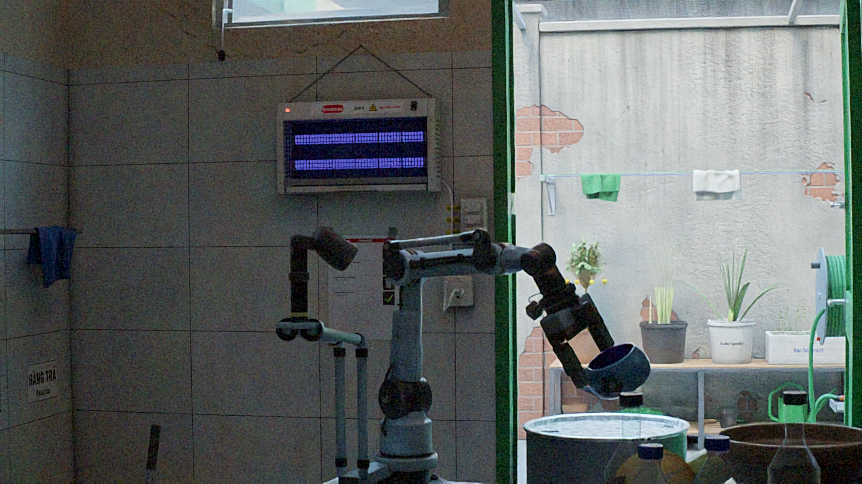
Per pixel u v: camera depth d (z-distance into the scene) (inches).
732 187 283.60
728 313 294.89
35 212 146.15
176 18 151.81
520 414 312.64
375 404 146.89
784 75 301.11
